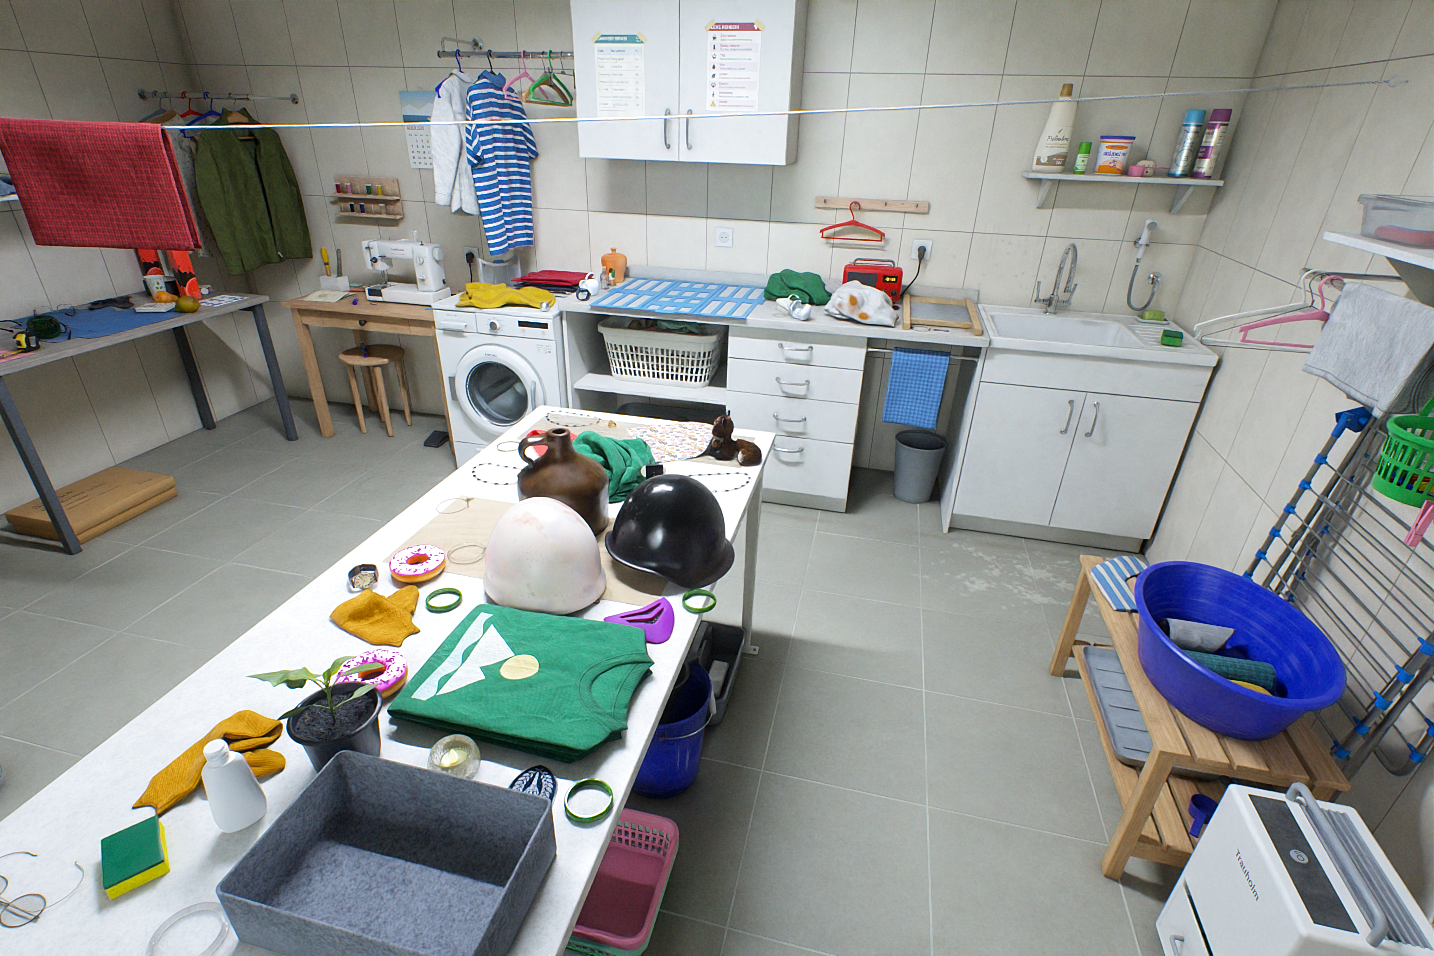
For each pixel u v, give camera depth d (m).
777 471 3.235
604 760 1.017
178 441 3.838
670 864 1.592
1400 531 1.645
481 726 1.019
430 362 4.109
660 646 1.239
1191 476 2.712
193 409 3.940
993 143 2.953
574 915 0.828
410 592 1.317
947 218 3.121
